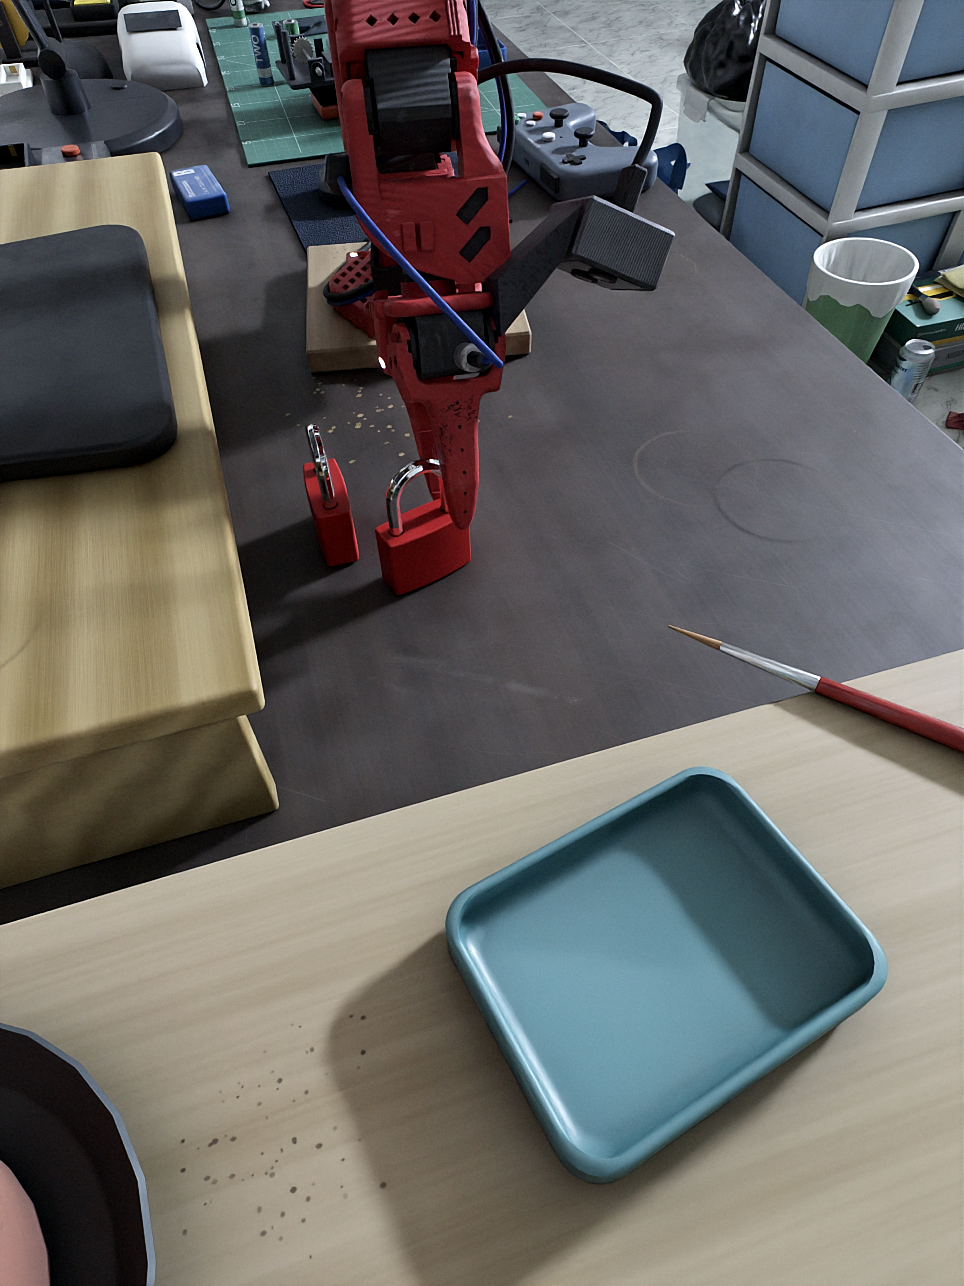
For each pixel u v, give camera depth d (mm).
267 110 841
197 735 288
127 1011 195
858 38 1543
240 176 749
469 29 351
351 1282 163
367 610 410
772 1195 170
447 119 328
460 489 372
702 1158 174
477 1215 169
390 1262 164
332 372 547
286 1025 192
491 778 347
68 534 324
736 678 378
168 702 271
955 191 1764
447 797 229
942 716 242
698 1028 187
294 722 368
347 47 323
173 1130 180
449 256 345
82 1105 174
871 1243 165
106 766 286
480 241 347
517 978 195
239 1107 182
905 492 456
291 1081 185
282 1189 172
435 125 330
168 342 413
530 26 3451
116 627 293
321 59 772
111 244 454
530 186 722
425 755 355
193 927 208
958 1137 176
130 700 272
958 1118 178
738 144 1922
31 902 318
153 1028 193
